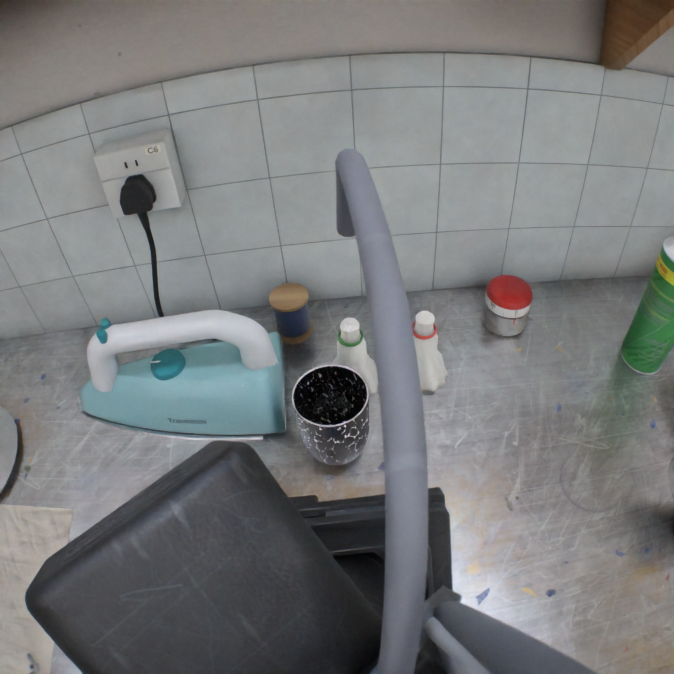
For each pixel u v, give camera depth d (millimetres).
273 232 625
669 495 480
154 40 430
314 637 84
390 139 543
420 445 66
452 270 695
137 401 546
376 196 88
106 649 69
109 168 494
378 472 535
